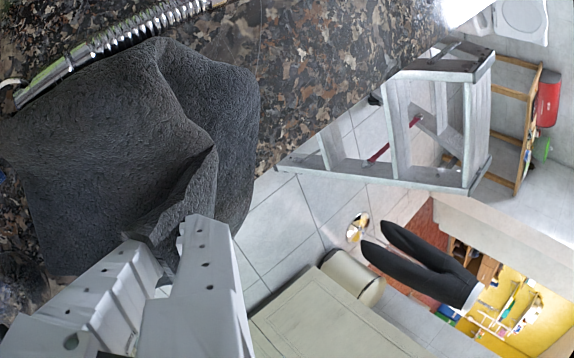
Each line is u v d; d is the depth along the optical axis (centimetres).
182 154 11.7
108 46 9.4
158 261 9.8
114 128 9.3
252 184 16.7
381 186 193.5
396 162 95.9
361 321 130.8
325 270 177.6
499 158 219.6
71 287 7.0
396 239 171.2
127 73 8.6
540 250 160.1
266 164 17.3
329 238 179.4
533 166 183.3
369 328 126.5
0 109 8.4
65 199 10.8
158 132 10.3
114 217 11.7
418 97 187.9
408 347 111.5
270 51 15.0
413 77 73.6
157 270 10.0
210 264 7.9
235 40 13.8
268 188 140.0
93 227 11.6
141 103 9.2
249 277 152.5
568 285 144.8
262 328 145.0
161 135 10.5
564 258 138.9
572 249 129.6
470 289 126.0
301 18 15.3
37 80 8.2
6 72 8.1
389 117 86.6
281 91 16.3
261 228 145.7
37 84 8.2
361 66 19.0
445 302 132.2
